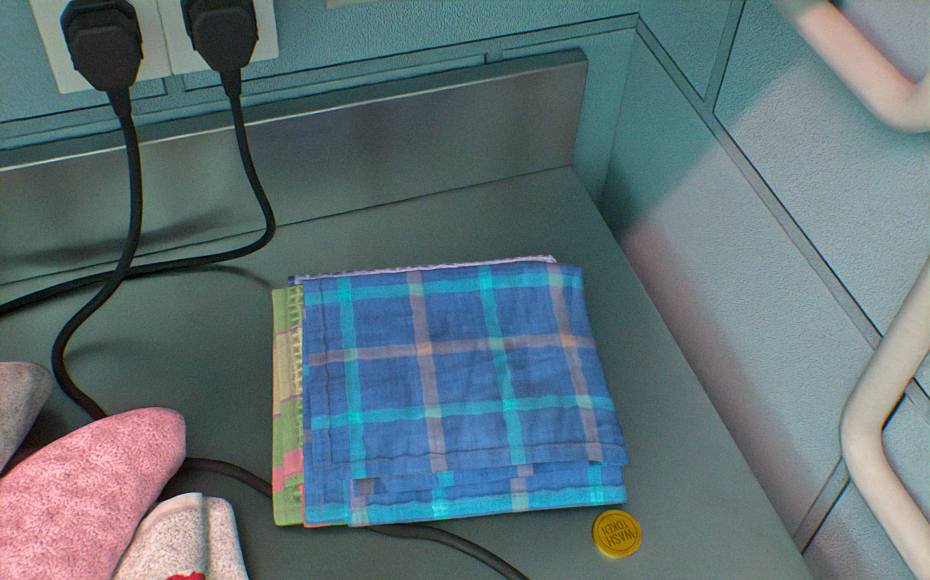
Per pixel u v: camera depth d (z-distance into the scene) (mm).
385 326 578
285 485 520
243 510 524
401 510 516
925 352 440
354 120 615
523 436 534
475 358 566
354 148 632
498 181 697
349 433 530
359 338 571
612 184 752
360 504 514
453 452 527
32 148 568
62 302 610
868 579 540
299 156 621
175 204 616
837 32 436
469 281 596
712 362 659
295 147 615
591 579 507
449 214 674
